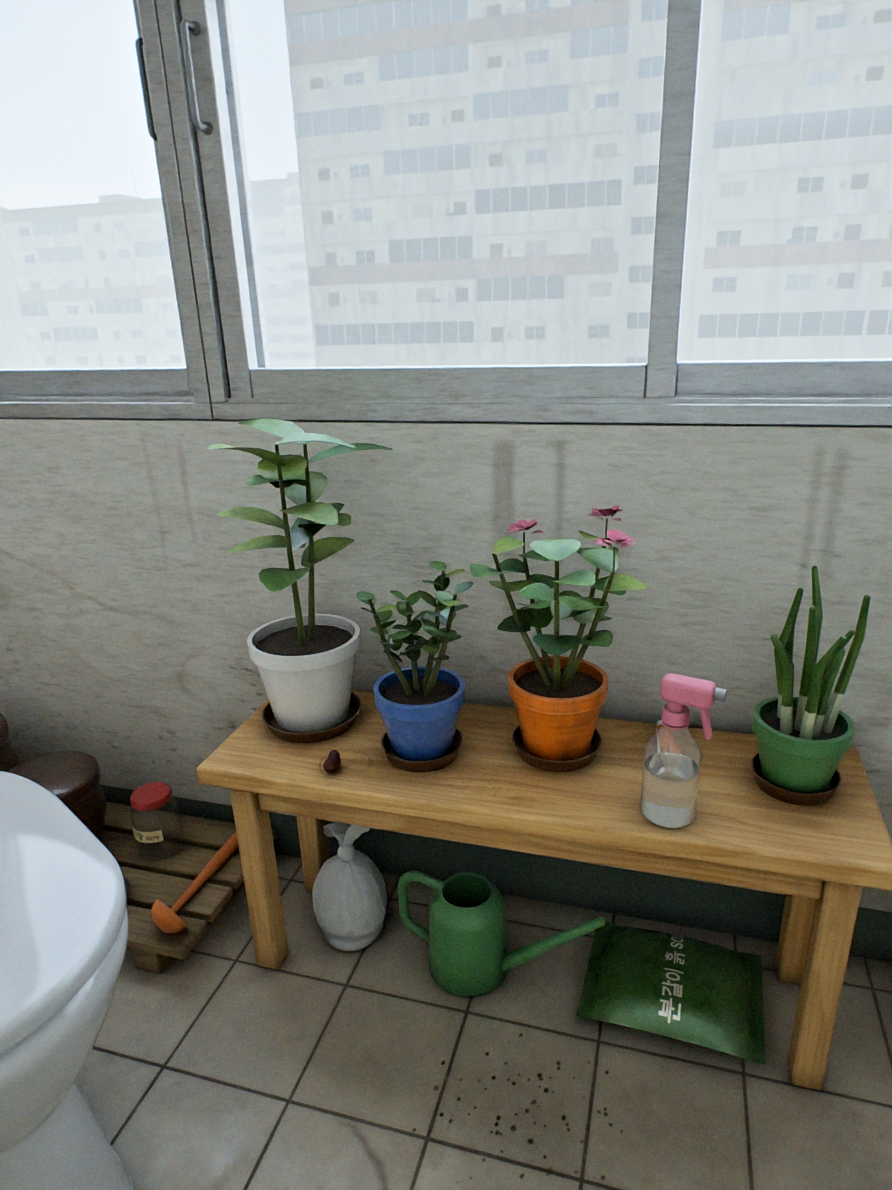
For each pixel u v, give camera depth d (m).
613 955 1.220
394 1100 1.065
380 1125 1.033
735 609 1.122
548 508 1.146
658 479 1.087
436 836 1.099
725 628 1.136
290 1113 1.052
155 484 1.323
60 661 1.532
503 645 1.247
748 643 1.134
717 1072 1.088
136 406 1.293
